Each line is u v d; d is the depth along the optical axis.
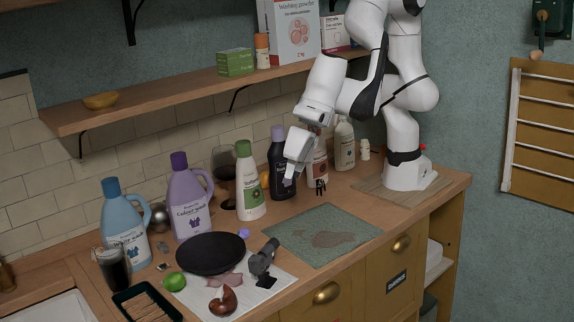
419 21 1.369
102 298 1.141
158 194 1.513
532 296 1.558
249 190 1.437
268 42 1.430
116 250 1.149
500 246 1.621
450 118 1.644
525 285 1.572
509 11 1.336
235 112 1.637
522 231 1.529
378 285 1.410
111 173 1.386
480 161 1.594
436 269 1.759
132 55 1.347
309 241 1.322
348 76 1.972
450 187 1.558
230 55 1.306
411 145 1.497
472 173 1.636
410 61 1.389
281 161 1.533
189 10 1.431
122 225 1.186
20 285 1.200
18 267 1.241
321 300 1.191
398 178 1.540
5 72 1.119
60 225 1.312
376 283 1.384
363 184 1.621
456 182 1.589
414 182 1.532
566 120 1.278
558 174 1.347
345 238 1.318
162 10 1.372
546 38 1.268
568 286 1.427
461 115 1.602
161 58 1.412
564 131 1.293
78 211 1.341
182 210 1.323
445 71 1.599
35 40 1.151
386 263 1.407
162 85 1.314
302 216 1.461
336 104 1.150
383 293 1.444
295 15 1.417
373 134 1.980
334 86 1.074
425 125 1.745
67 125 1.014
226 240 1.288
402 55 1.389
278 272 1.198
